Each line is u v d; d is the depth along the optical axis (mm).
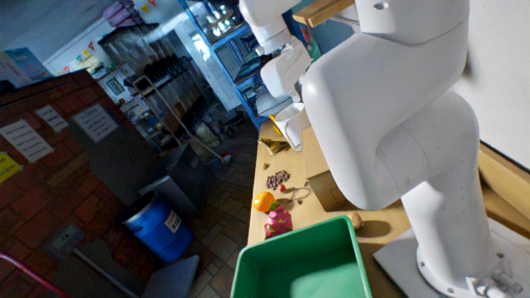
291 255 615
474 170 296
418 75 207
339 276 525
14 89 1974
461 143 276
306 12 709
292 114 1077
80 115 2461
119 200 2449
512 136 422
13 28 3697
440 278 408
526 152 408
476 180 306
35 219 1773
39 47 4876
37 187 1871
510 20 325
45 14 3857
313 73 227
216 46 2222
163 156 3238
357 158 234
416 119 279
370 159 233
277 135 1277
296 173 917
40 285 1643
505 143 448
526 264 381
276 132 1314
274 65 574
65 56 5704
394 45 206
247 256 626
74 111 2432
